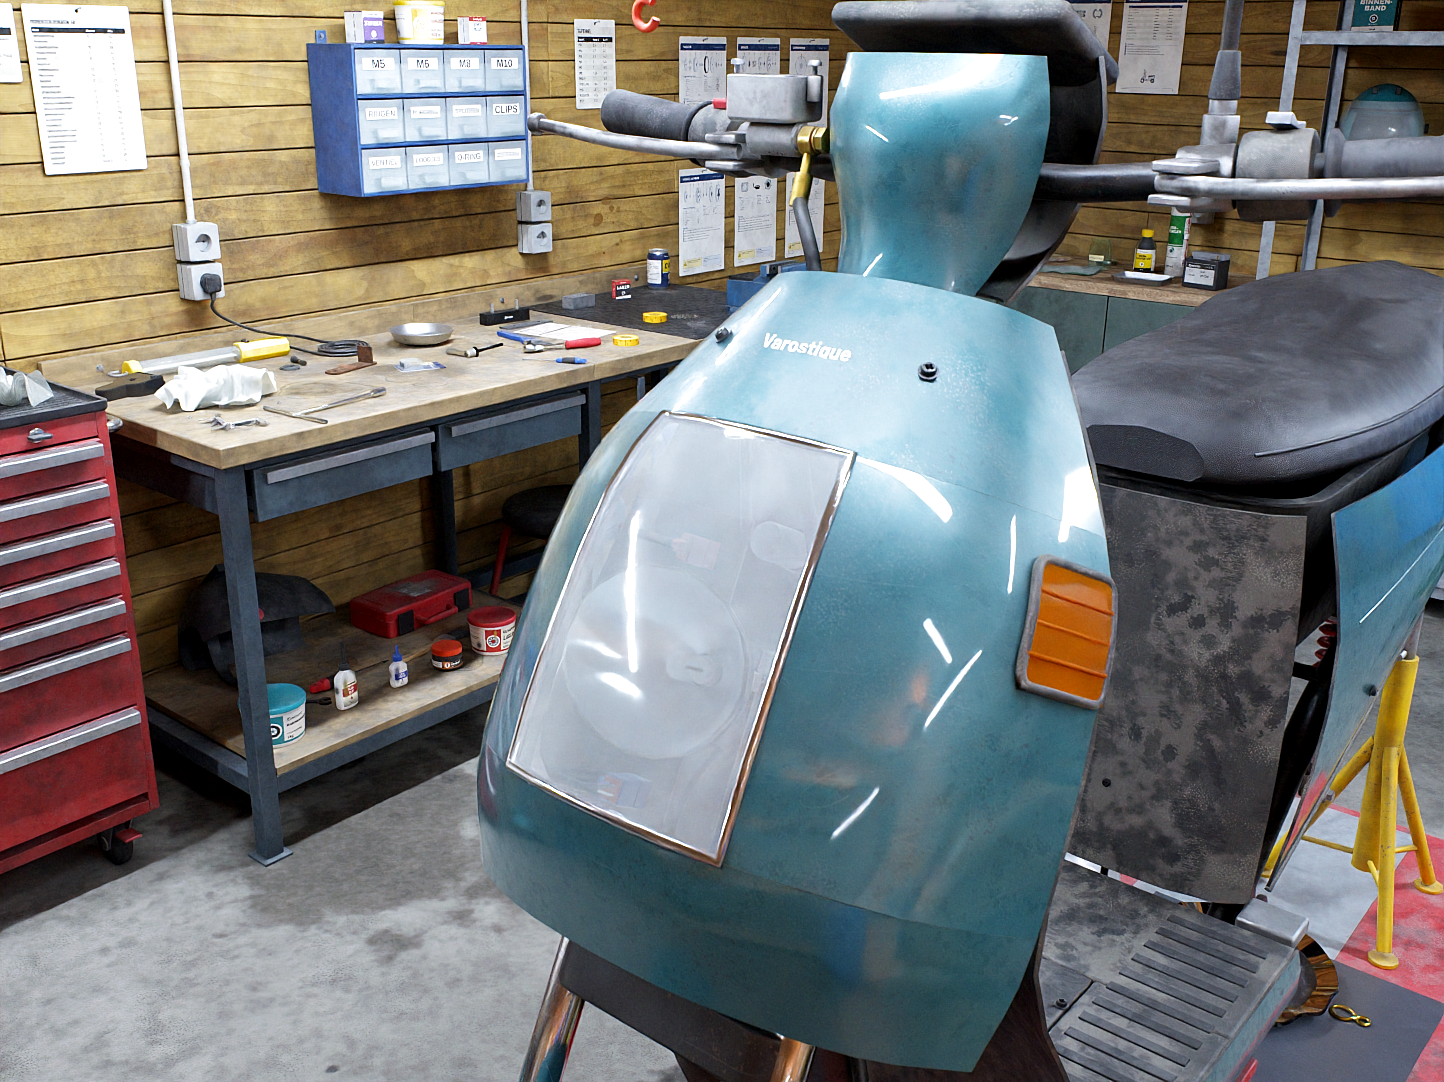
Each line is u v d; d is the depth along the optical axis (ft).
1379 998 5.488
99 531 8.226
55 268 9.380
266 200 10.478
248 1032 7.694
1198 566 4.036
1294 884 6.231
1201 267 13.909
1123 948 4.136
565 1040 2.936
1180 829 4.320
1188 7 14.753
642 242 13.727
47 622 8.136
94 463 8.204
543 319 11.980
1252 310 5.053
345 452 8.968
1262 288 5.225
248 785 9.183
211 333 10.365
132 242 9.751
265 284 10.623
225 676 10.365
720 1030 2.654
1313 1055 5.173
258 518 8.660
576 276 13.059
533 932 8.584
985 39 2.774
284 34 10.293
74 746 8.403
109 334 9.765
